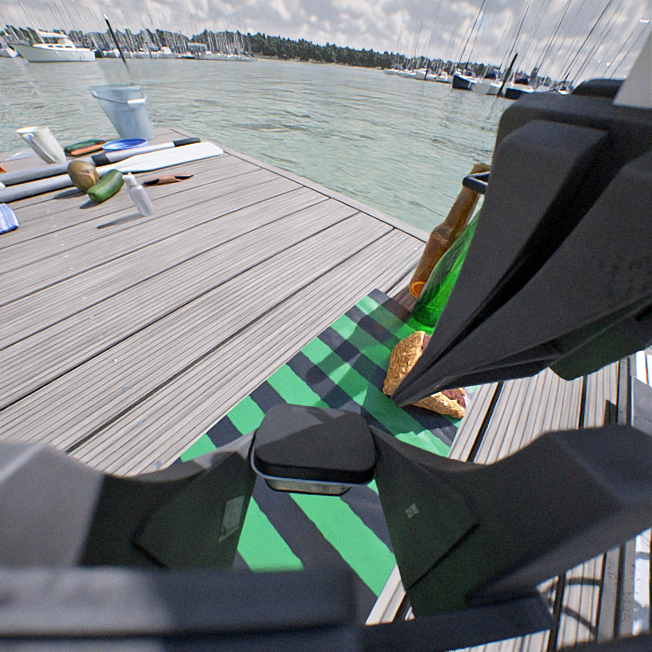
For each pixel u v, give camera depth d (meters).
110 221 0.530
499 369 0.109
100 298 0.371
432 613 0.058
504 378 0.107
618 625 0.166
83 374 0.285
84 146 0.841
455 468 0.054
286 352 0.333
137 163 0.745
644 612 0.160
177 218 0.554
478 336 0.078
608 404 0.312
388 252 0.514
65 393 0.267
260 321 0.365
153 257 0.451
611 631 0.164
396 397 0.114
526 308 0.063
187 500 0.052
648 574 0.175
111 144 0.877
